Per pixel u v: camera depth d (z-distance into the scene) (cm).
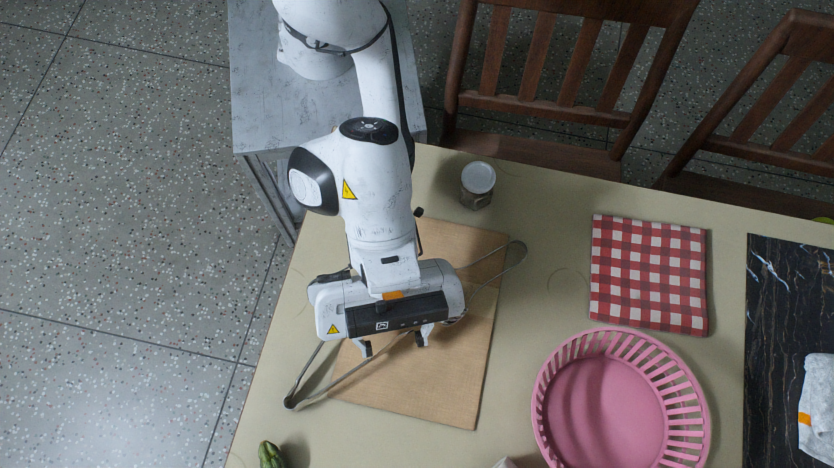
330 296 74.6
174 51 195.0
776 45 96.9
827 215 127.8
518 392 83.6
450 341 85.7
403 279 67.8
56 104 187.2
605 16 100.5
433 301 71.8
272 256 169.6
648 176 180.0
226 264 168.6
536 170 96.4
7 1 201.7
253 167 124.5
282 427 81.6
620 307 87.3
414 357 84.8
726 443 81.4
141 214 173.9
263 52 125.5
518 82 191.9
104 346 159.9
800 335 86.8
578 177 96.0
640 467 79.8
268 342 85.8
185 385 156.4
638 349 81.7
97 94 188.7
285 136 118.2
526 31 199.3
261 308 164.1
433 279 75.8
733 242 92.1
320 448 80.7
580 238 92.1
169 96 188.7
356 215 69.5
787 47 97.3
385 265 68.9
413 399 82.7
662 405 82.4
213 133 184.0
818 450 80.3
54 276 166.9
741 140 117.2
